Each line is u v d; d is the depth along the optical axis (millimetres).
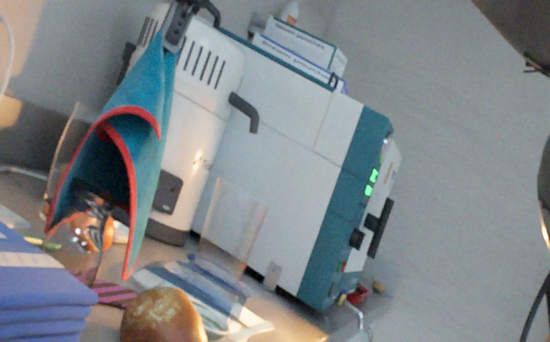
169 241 1331
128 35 1504
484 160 2628
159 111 624
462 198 2639
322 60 1673
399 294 2677
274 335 1124
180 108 1286
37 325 504
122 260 1051
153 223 1299
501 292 2572
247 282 1408
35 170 1327
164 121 667
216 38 1300
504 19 799
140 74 635
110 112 607
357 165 1434
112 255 1048
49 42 1277
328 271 1433
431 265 2651
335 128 1454
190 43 1282
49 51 1285
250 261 1484
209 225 1519
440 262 2643
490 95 2642
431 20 2731
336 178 1445
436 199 2667
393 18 2776
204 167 1353
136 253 704
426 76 2718
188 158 1311
